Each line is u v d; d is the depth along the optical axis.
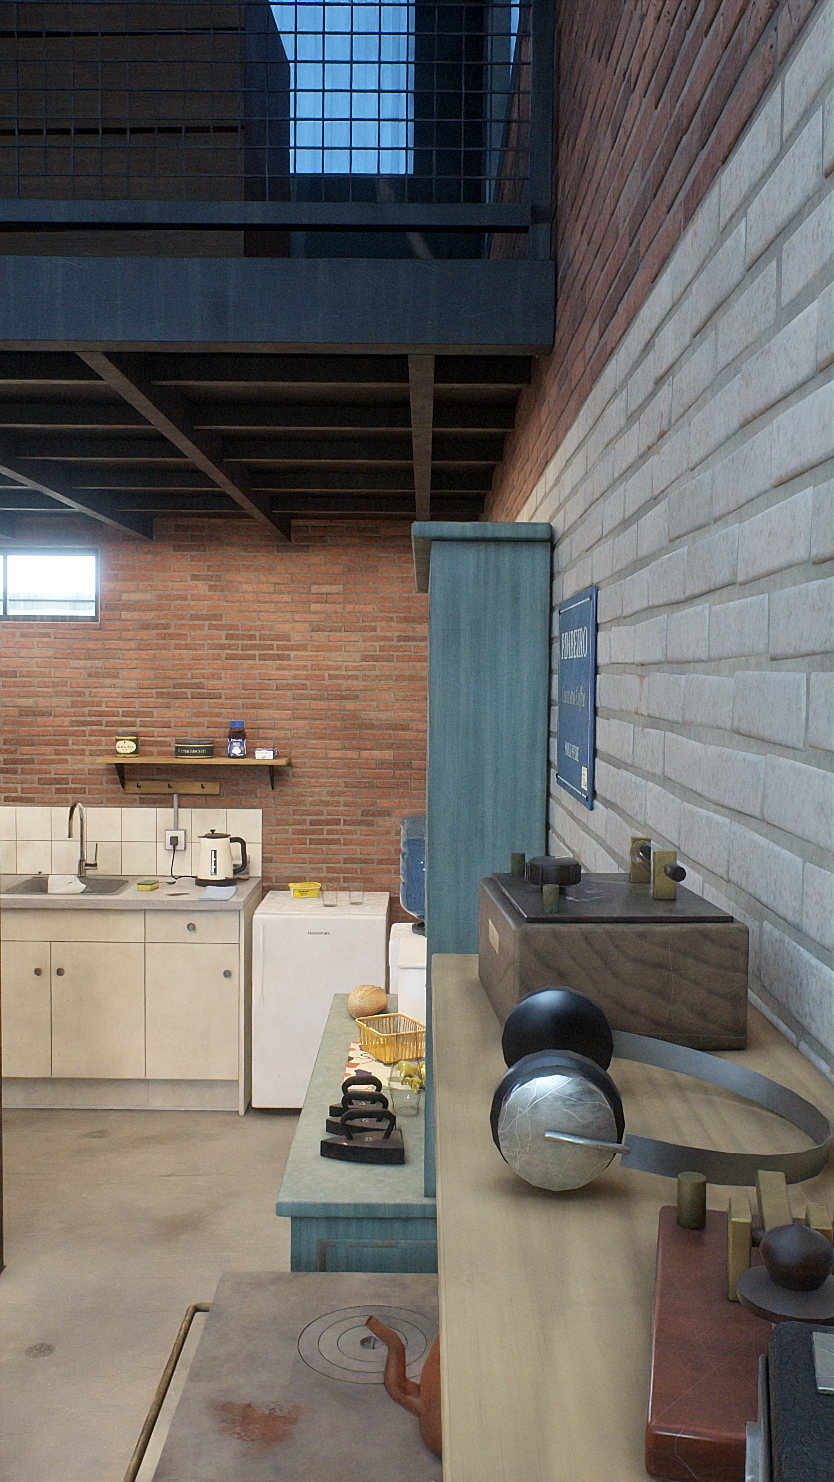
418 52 5.559
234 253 2.657
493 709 2.273
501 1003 0.785
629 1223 0.509
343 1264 2.333
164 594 5.704
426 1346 1.961
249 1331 2.000
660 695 1.227
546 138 2.245
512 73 3.531
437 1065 0.713
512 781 2.281
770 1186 0.450
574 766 1.858
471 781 2.281
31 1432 3.059
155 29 2.256
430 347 2.284
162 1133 5.050
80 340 2.265
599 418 1.702
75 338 2.264
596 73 1.771
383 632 5.709
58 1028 5.245
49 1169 4.673
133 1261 3.951
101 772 5.749
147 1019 5.240
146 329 2.262
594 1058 0.653
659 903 0.787
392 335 2.260
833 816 0.710
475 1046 0.749
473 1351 0.411
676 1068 0.670
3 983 5.235
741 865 0.908
